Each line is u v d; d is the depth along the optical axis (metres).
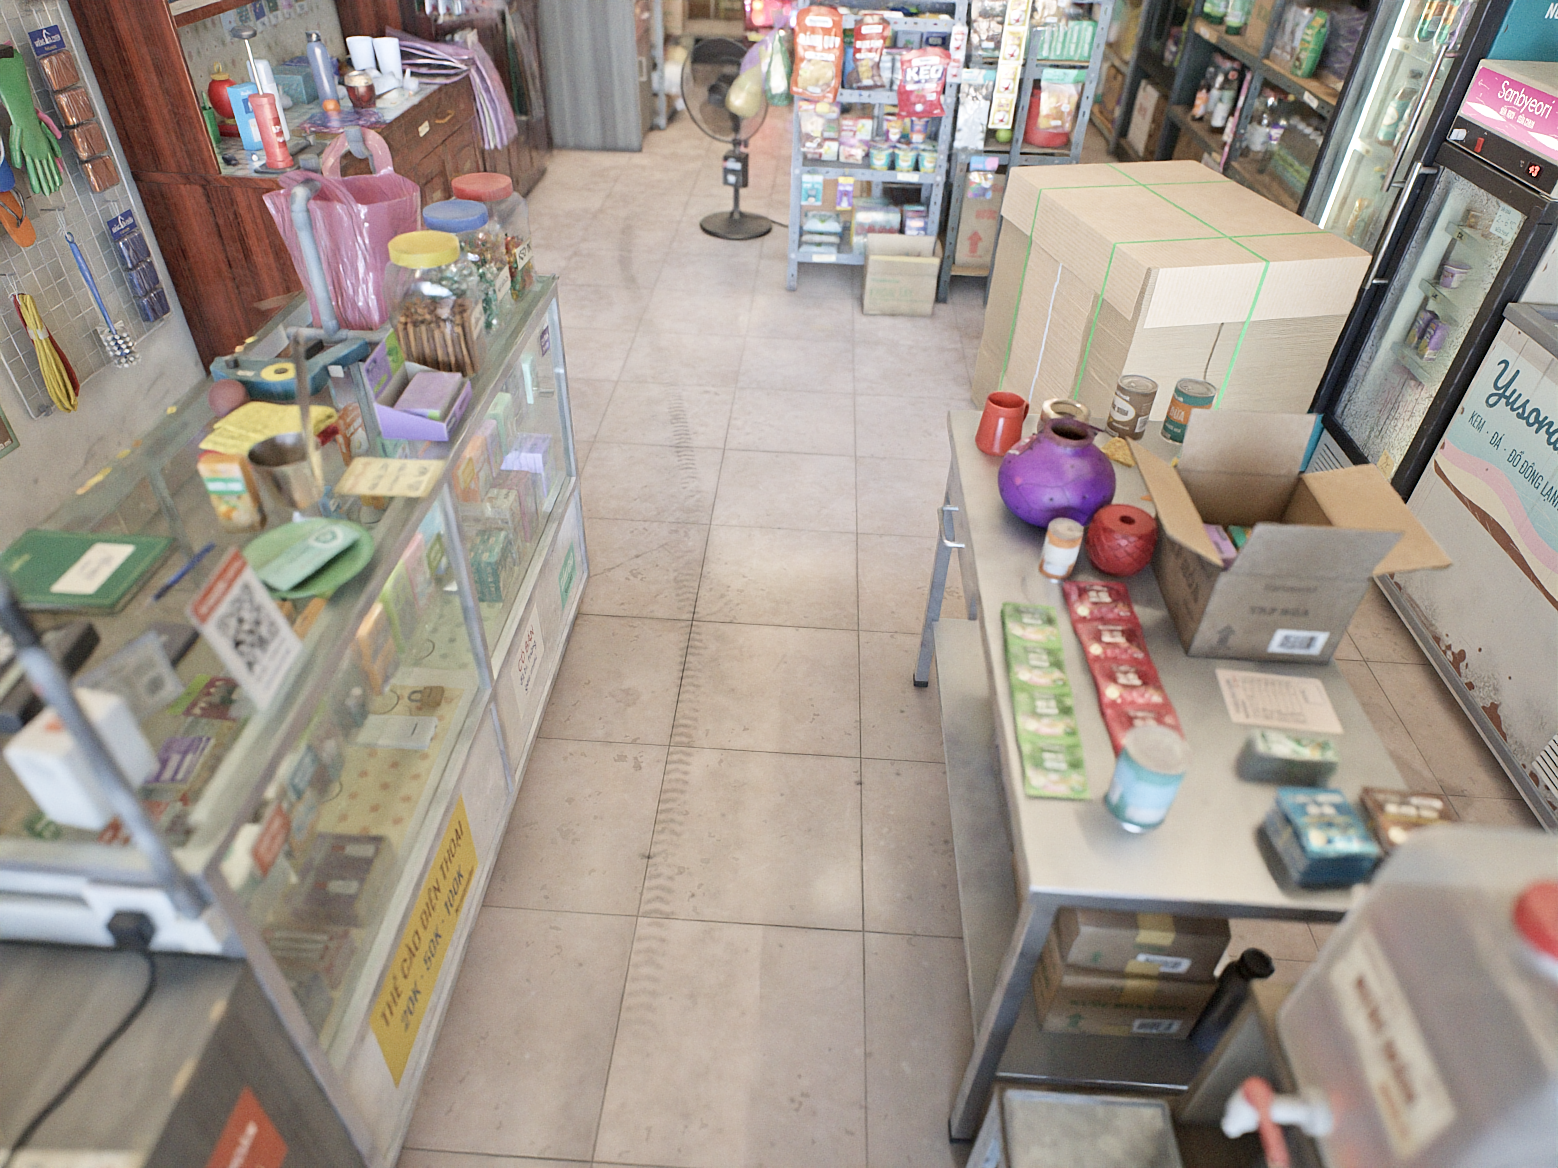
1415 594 2.581
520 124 4.987
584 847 2.054
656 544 2.891
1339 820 1.135
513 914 1.927
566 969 1.841
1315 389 2.846
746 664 2.503
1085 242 2.747
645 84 6.033
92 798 0.940
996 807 1.894
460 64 3.745
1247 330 2.657
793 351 3.930
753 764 2.245
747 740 2.302
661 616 2.639
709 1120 1.639
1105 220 2.750
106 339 2.587
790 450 3.332
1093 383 2.807
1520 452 2.232
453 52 3.761
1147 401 1.881
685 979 1.833
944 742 2.029
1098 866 1.155
